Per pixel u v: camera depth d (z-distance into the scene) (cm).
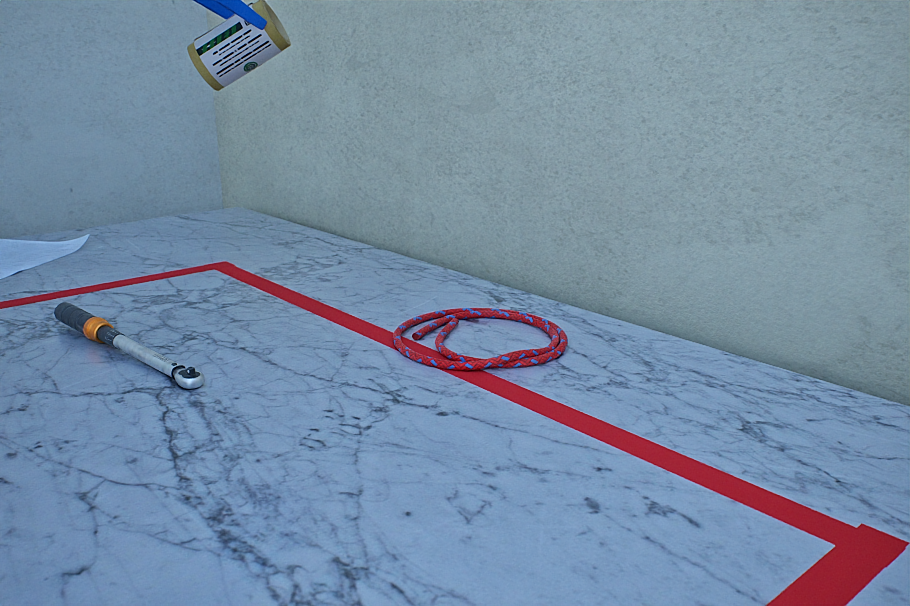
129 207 177.8
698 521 61.8
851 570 56.0
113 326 103.9
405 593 53.7
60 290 119.0
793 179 90.9
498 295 117.1
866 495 65.4
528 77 115.9
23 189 162.6
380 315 108.4
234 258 136.8
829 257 89.7
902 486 66.8
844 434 75.6
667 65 99.4
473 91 124.4
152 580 54.9
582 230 114.5
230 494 65.4
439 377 88.3
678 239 103.3
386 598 53.2
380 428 76.6
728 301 100.0
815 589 54.1
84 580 54.9
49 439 74.3
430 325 101.8
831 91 85.9
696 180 99.7
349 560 57.1
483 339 99.7
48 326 103.9
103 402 82.0
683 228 102.5
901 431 76.2
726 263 99.1
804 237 91.3
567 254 117.4
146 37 172.0
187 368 85.1
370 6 138.1
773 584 54.6
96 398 82.9
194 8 177.5
